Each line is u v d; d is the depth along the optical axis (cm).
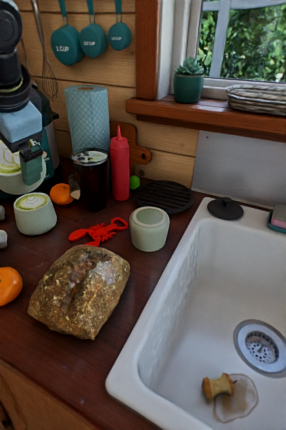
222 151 71.9
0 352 40.2
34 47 83.6
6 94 30.4
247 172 71.7
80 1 70.3
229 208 69.2
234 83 74.1
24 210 59.2
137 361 38.9
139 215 58.4
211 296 71.8
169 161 81.3
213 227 68.5
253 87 68.0
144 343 41.1
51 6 74.7
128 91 76.3
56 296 39.9
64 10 70.8
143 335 41.5
